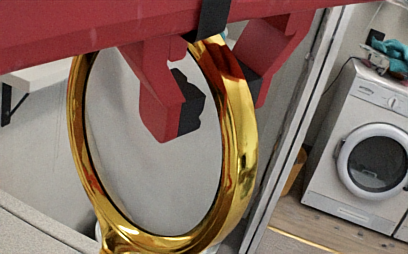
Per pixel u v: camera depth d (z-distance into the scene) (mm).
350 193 2097
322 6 115
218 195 130
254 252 1669
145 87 123
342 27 1243
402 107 1845
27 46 65
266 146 1792
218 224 131
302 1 106
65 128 846
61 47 70
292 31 126
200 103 123
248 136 124
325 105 2703
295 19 122
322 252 1867
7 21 59
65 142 868
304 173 2596
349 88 1931
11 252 296
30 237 318
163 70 102
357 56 2381
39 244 315
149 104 125
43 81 494
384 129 1876
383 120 1904
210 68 123
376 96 1869
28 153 733
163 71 102
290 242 1882
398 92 1829
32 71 495
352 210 2131
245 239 1657
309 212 2174
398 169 2039
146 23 79
